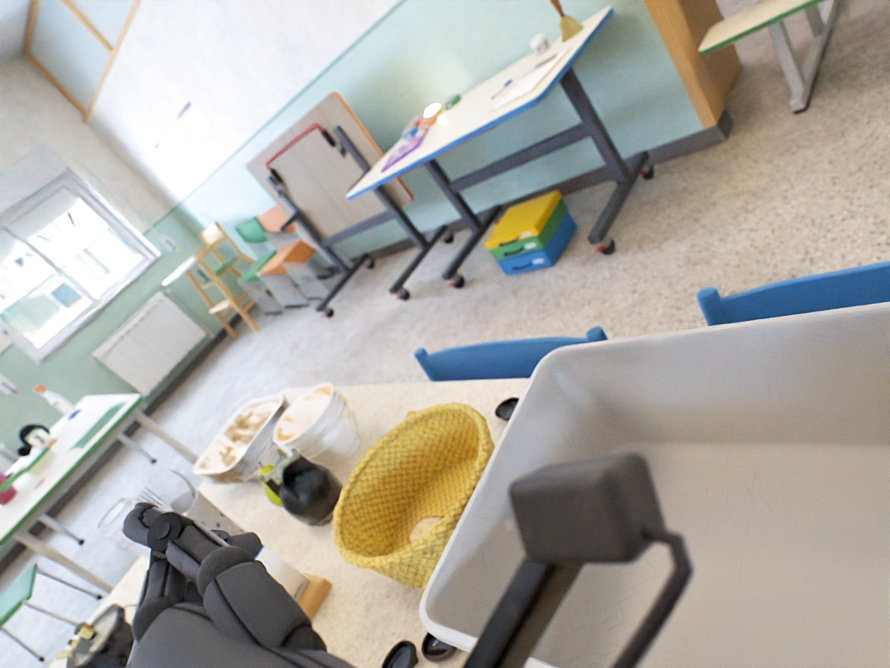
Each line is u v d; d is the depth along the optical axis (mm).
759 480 495
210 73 3666
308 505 834
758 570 442
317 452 931
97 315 4959
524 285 2497
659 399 548
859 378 424
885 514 416
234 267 5704
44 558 3964
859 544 412
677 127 2398
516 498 116
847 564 408
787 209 1773
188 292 5477
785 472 486
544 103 2629
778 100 2308
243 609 163
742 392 490
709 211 2031
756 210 1866
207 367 5175
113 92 4422
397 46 2800
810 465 477
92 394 4882
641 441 602
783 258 1625
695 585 463
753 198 1925
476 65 2660
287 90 3424
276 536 937
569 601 523
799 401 465
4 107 4644
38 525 4545
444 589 456
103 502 4070
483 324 2466
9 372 4520
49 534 4347
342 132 3034
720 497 506
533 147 2445
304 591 752
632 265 2084
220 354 5235
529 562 116
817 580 412
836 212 1628
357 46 2922
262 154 3572
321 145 3214
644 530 103
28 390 4591
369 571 730
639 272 2023
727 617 431
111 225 5218
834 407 452
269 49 3248
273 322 4869
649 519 107
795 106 2130
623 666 99
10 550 4415
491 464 514
